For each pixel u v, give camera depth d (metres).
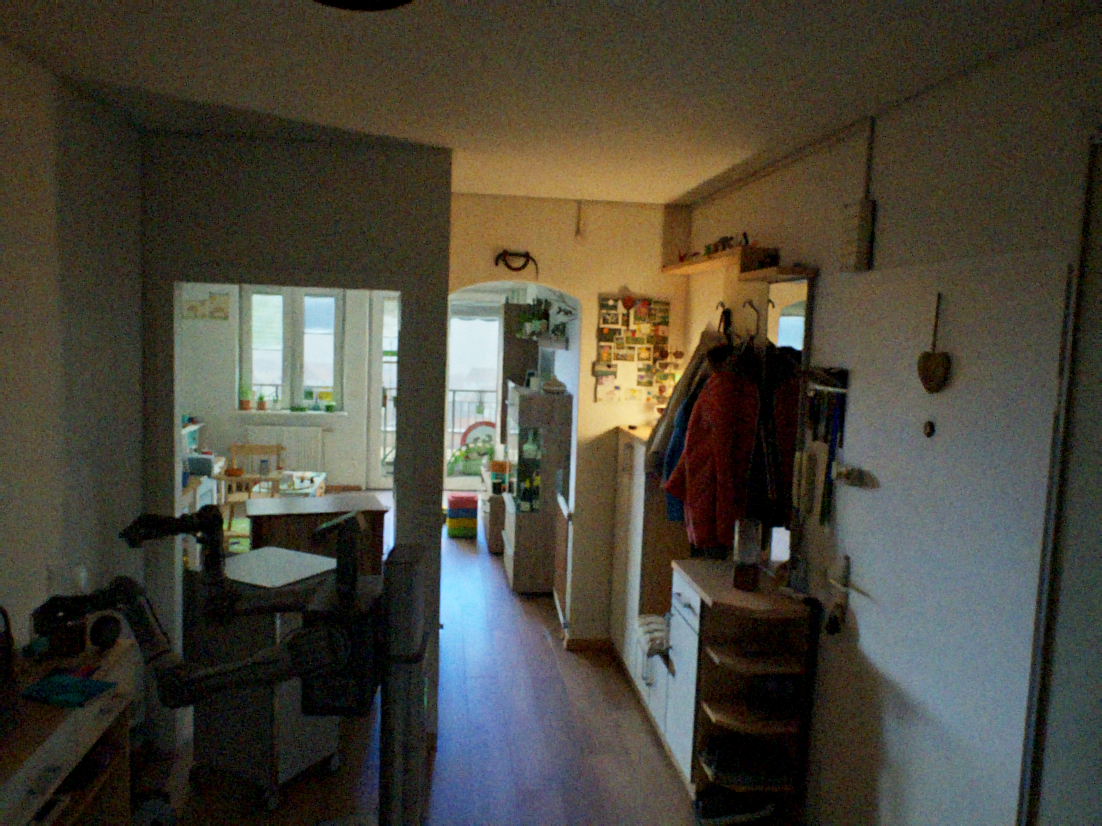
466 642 5.126
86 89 2.869
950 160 2.403
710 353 3.744
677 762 3.704
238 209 3.521
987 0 1.858
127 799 2.685
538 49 2.291
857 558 2.835
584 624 5.084
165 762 3.612
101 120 3.052
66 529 2.850
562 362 6.694
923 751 2.426
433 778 3.564
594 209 4.851
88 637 3.053
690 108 2.825
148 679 3.665
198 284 9.288
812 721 3.185
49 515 2.722
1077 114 1.923
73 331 2.865
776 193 3.662
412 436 3.693
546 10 2.011
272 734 3.250
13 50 2.423
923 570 2.449
